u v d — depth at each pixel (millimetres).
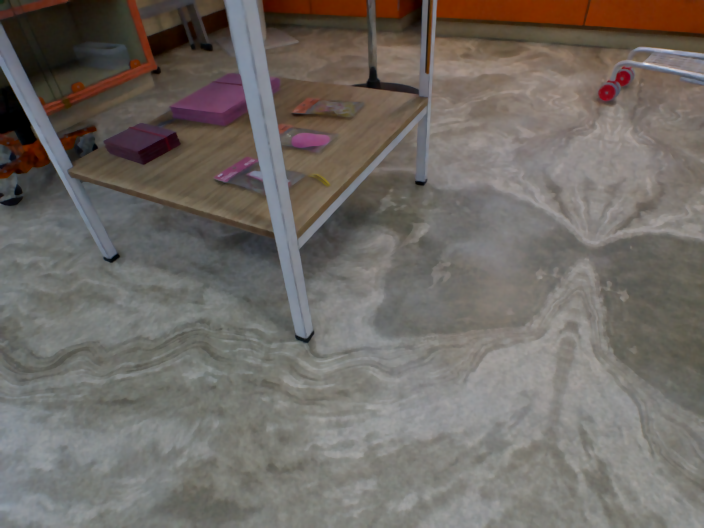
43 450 688
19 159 1291
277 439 679
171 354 818
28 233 1156
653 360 739
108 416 727
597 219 1039
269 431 690
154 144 888
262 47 501
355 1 2372
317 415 706
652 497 580
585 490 593
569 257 946
